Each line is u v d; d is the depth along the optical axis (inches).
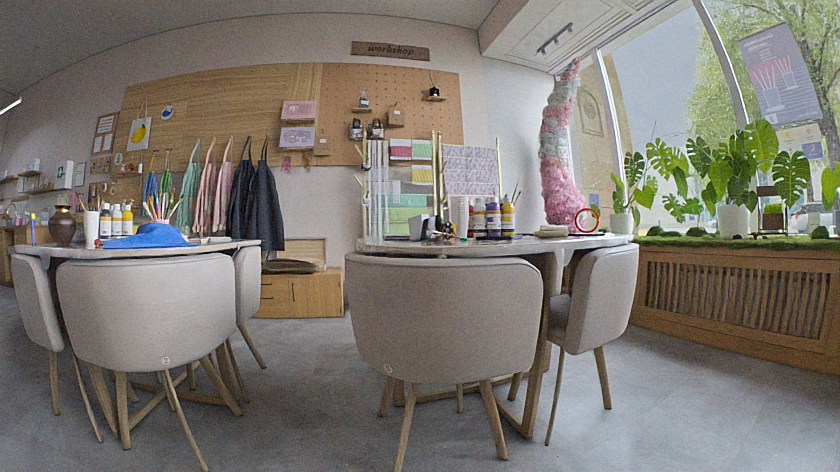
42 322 13.06
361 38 115.69
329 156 110.68
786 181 27.39
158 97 91.08
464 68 127.20
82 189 80.03
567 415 34.78
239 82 101.37
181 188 92.18
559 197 113.79
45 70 57.51
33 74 51.18
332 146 111.00
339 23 113.26
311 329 81.58
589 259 27.48
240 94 101.63
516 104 133.42
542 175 124.85
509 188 130.70
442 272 23.75
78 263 15.70
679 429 21.92
